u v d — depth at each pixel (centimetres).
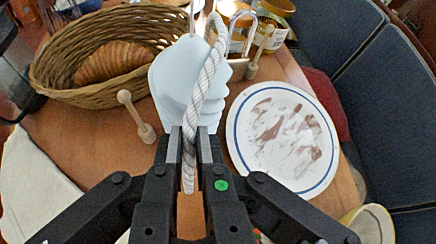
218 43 11.5
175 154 8.3
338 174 24.8
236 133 23.3
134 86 19.7
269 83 28.1
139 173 20.3
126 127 22.6
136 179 7.0
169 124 15.9
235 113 24.5
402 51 34.3
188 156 10.9
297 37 82.2
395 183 41.8
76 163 18.7
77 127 20.9
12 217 10.9
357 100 56.7
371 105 50.7
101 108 21.9
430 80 27.4
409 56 32.4
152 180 6.5
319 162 23.7
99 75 21.3
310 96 28.6
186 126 10.0
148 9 24.4
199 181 8.7
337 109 55.2
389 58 39.6
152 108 24.6
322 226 5.3
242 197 7.2
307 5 68.4
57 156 18.3
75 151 19.4
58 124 20.3
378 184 49.4
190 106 10.0
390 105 43.0
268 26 20.8
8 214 10.8
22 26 118.2
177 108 12.7
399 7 39.9
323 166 23.3
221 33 12.7
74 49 22.3
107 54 20.8
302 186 21.4
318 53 71.5
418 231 28.7
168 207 5.1
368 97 51.5
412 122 35.3
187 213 19.2
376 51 43.8
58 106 21.5
